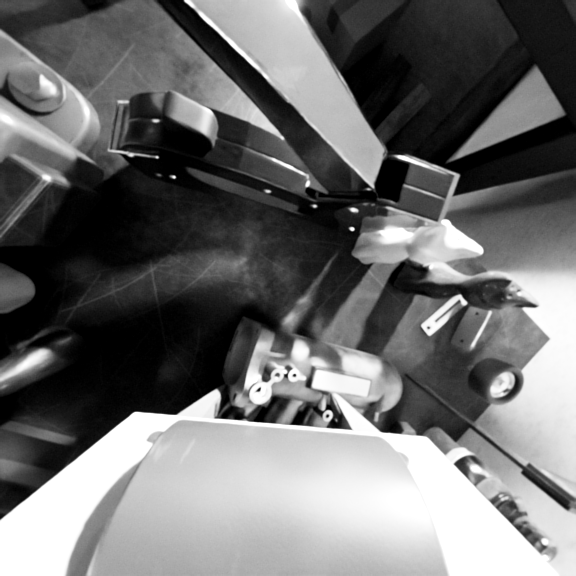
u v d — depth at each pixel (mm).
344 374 189
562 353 345
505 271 502
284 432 66
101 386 225
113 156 193
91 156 190
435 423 317
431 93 1136
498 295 163
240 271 229
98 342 217
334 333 262
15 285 180
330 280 249
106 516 56
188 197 209
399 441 94
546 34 285
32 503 58
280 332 198
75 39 175
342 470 54
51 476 217
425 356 292
